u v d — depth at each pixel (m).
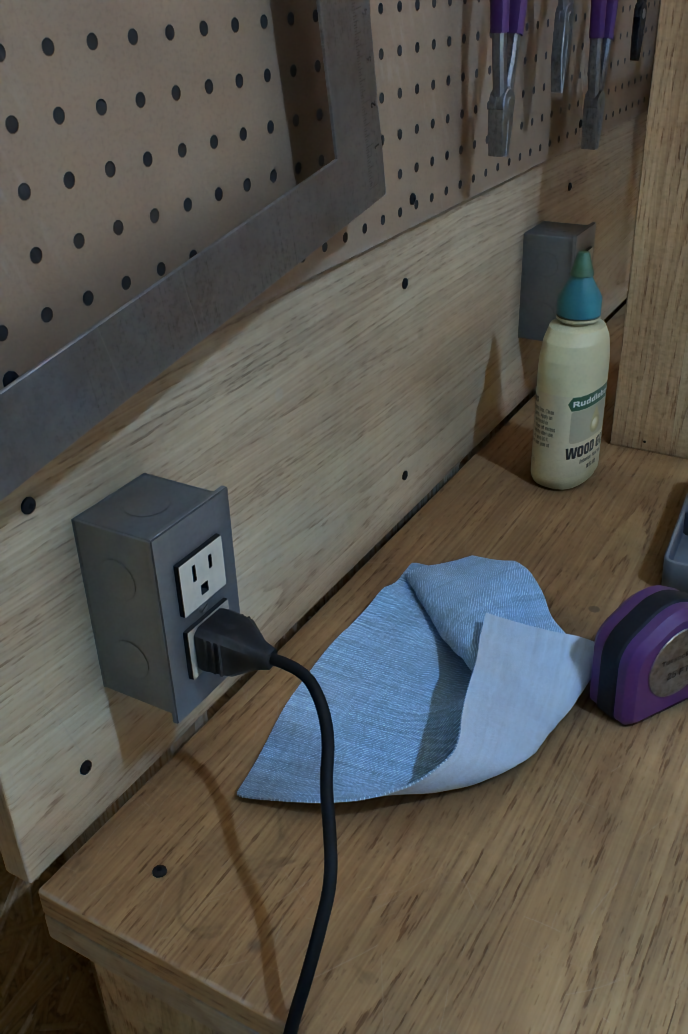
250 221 0.469
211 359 0.531
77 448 0.456
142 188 0.446
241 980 0.449
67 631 0.478
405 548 0.774
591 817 0.527
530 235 0.907
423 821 0.528
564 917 0.472
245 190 0.513
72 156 0.405
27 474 0.379
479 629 0.624
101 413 0.408
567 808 0.533
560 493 0.844
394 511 0.793
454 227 0.770
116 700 0.526
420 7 0.632
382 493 0.765
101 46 0.405
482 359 0.889
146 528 0.453
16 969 0.754
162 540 0.444
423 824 0.527
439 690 0.620
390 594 0.698
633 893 0.483
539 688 0.585
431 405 0.810
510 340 0.943
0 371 0.398
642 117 1.177
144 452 0.499
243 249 0.469
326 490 0.682
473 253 0.815
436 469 0.852
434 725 0.582
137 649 0.482
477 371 0.885
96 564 0.469
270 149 0.524
